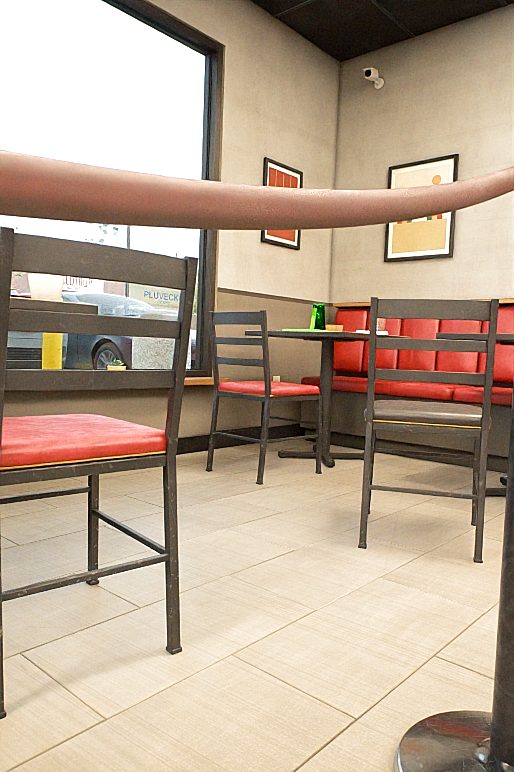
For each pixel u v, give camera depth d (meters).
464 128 3.820
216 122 3.568
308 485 2.823
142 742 0.958
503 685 0.854
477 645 1.322
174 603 1.240
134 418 3.242
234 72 3.626
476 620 1.452
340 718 1.041
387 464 3.435
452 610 1.500
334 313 4.513
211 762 0.918
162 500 2.451
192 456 3.450
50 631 1.312
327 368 3.466
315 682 1.150
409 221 4.074
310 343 4.400
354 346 4.252
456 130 3.855
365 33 4.014
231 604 1.484
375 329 1.897
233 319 2.861
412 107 4.055
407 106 4.079
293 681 1.151
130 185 0.291
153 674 1.157
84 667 1.172
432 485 2.926
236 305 3.781
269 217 0.372
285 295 4.143
